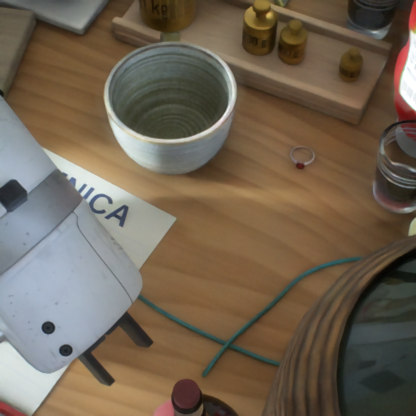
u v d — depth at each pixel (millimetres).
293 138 653
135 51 616
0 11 710
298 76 673
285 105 671
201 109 652
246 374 546
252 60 682
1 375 545
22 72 691
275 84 663
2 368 547
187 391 369
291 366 347
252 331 562
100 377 410
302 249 598
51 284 385
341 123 661
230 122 595
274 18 665
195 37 697
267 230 606
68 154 645
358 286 346
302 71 676
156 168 604
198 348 556
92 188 626
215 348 556
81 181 630
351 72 658
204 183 629
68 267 389
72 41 711
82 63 697
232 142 651
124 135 582
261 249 598
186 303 574
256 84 674
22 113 667
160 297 577
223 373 546
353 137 653
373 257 366
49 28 719
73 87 682
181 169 604
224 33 699
